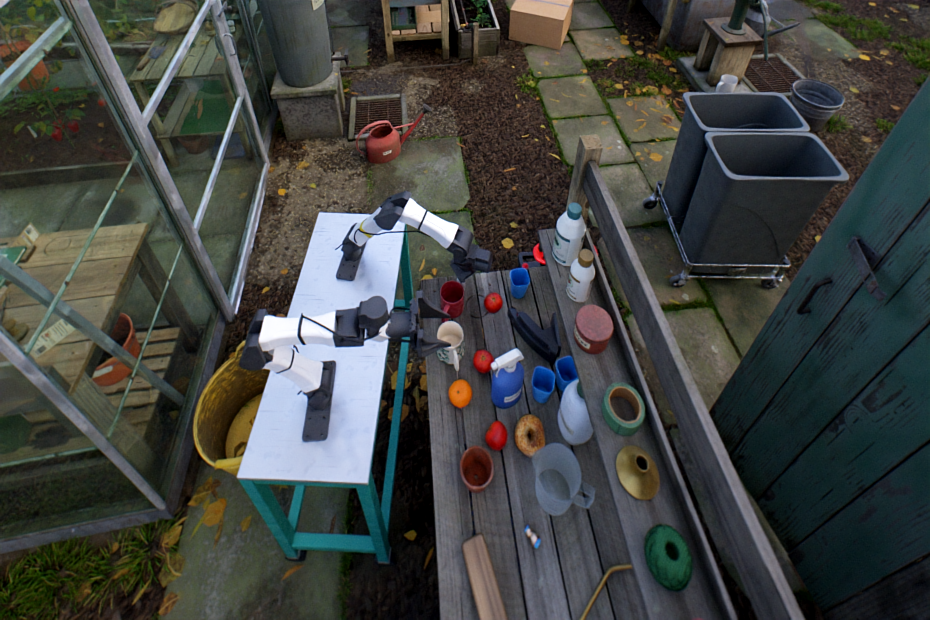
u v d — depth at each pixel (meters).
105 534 1.940
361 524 1.936
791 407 1.705
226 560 1.872
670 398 1.084
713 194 2.324
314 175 3.301
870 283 1.281
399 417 2.025
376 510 1.520
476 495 1.383
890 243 1.291
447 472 1.422
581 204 1.612
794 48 4.396
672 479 1.130
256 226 2.988
